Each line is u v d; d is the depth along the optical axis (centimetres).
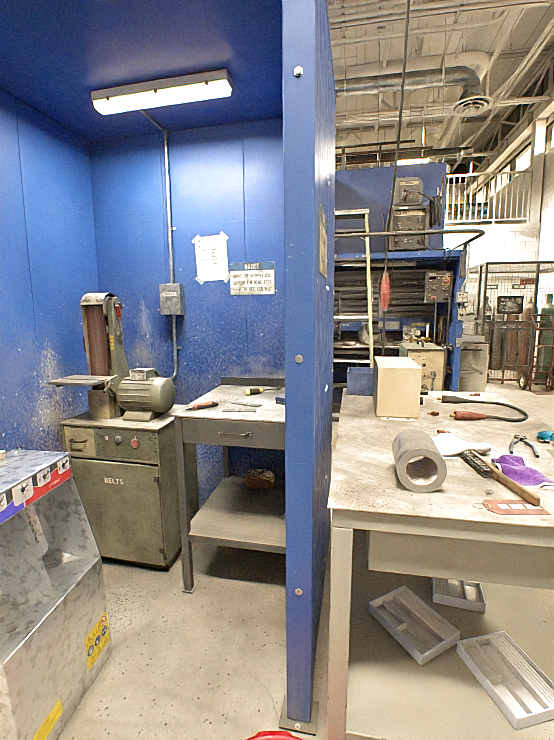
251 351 217.9
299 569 108.2
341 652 91.7
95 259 228.2
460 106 567.4
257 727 116.0
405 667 113.3
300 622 110.9
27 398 181.7
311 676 114.4
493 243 759.7
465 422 145.5
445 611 134.5
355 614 134.3
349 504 86.2
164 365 231.1
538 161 719.8
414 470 99.0
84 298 184.6
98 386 191.1
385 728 96.0
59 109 181.5
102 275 230.6
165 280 222.3
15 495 107.2
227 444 157.5
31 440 184.4
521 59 693.0
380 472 102.7
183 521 169.5
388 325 434.2
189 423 159.7
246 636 150.4
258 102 180.0
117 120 194.6
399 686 107.3
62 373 204.1
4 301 168.0
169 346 228.6
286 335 98.3
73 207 208.5
